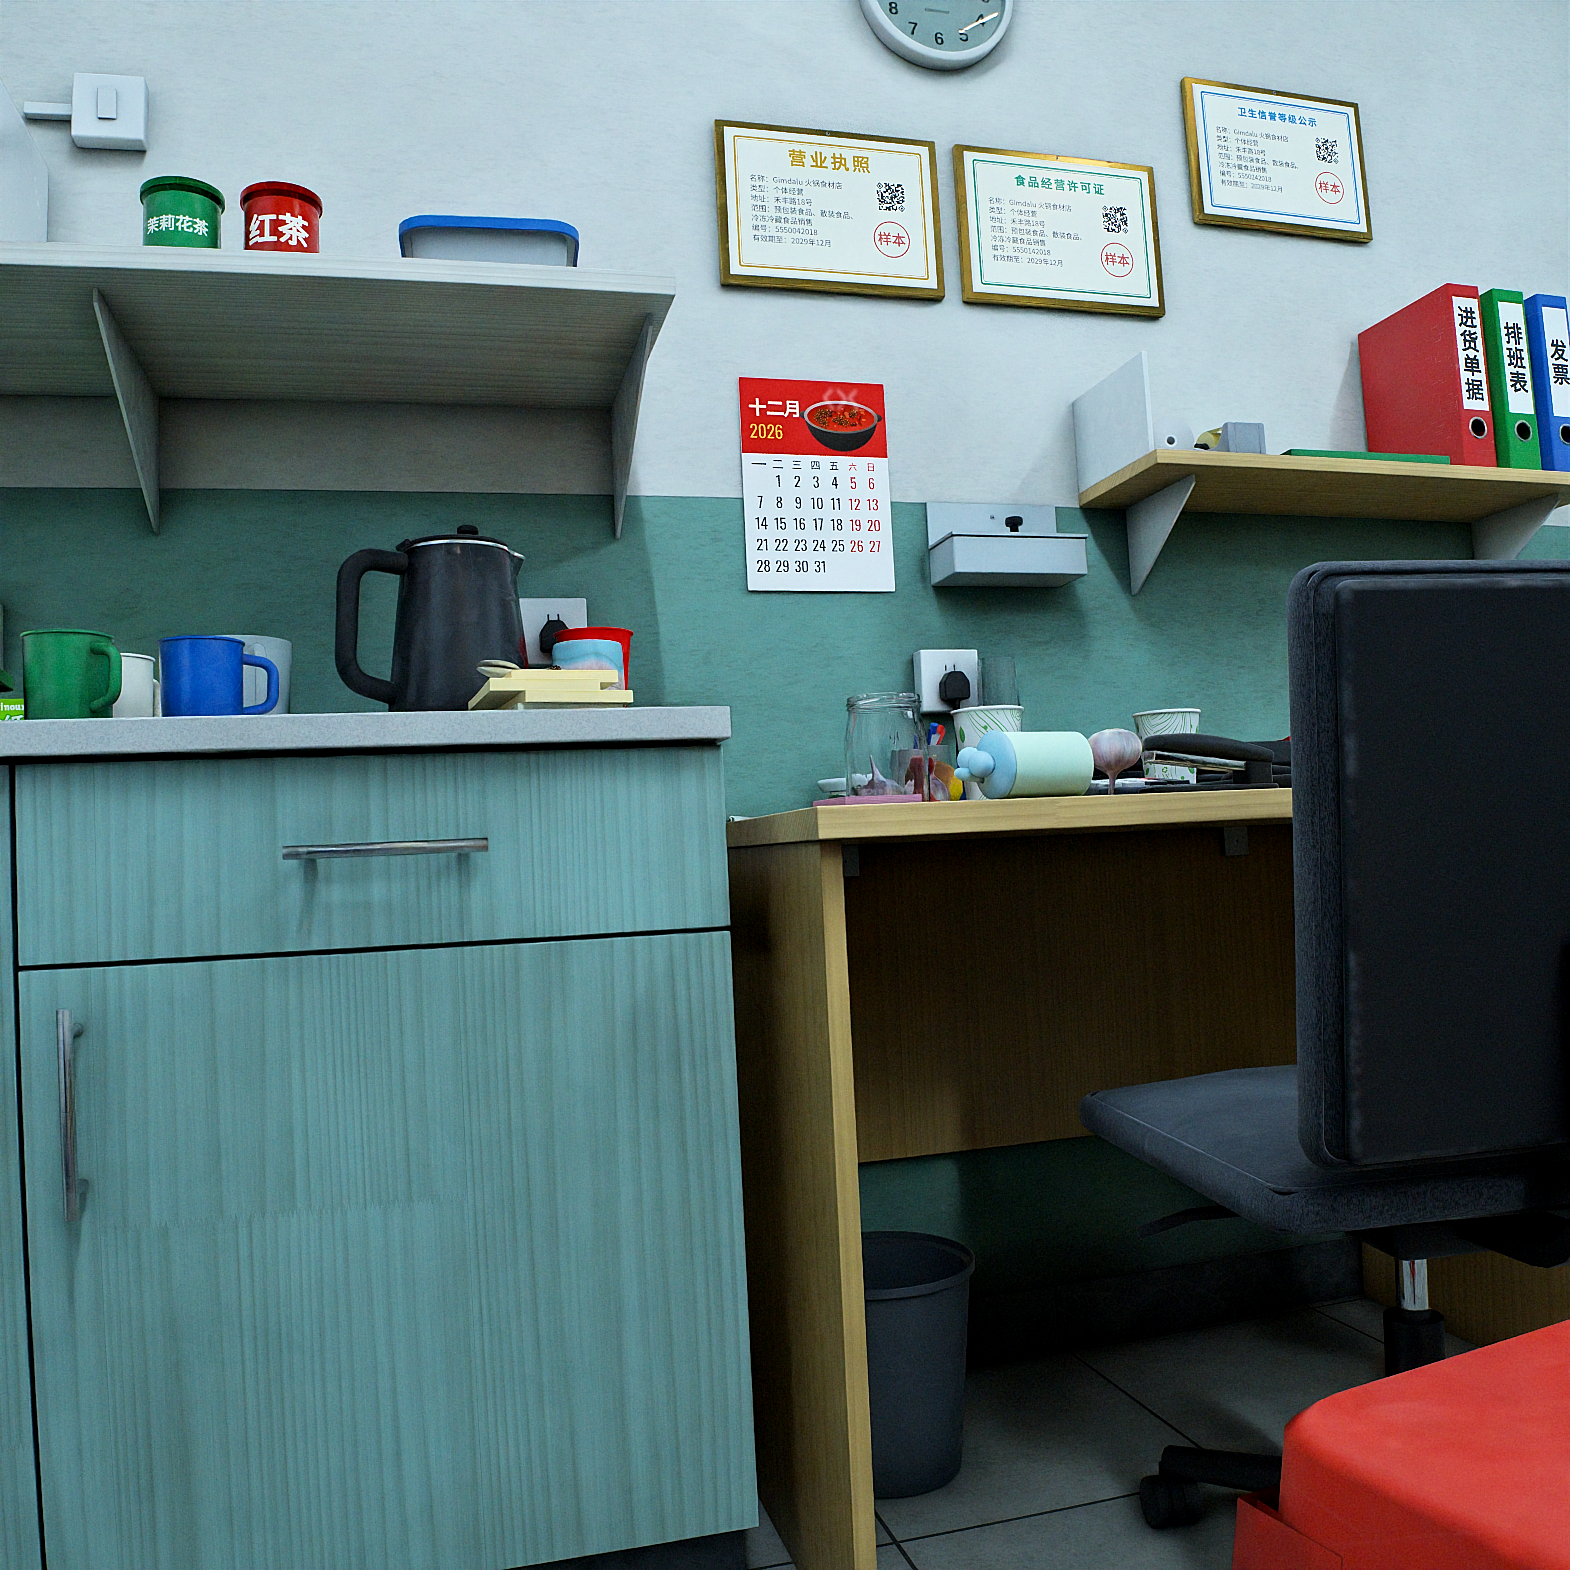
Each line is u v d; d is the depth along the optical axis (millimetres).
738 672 1768
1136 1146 1175
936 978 1777
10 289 1276
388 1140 1119
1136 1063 1846
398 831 1139
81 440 1573
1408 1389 584
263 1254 1087
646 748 1201
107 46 1608
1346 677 870
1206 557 1969
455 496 1686
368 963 1125
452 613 1371
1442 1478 498
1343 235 2061
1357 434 2058
